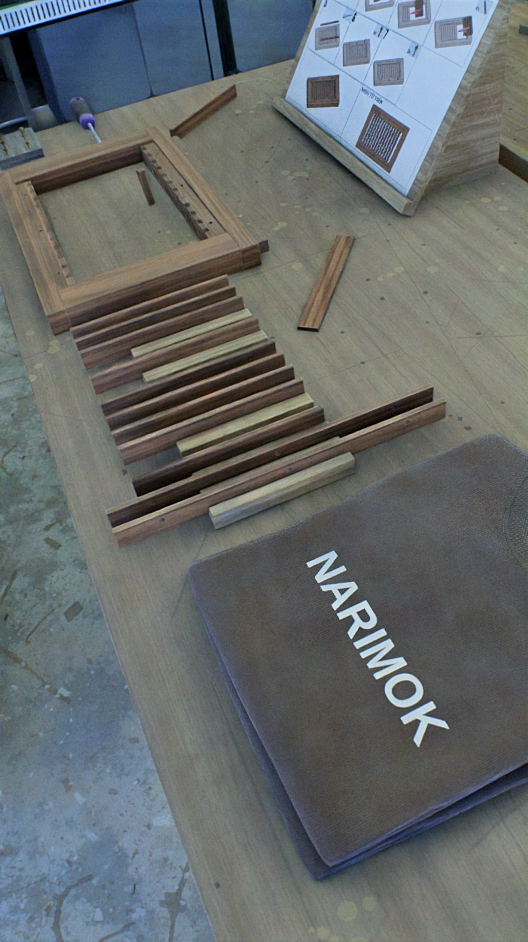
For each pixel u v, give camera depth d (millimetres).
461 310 929
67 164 1254
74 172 1265
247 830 553
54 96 3177
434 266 997
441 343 892
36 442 2003
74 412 885
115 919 1211
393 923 498
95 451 838
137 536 728
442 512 684
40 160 1358
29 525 1813
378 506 691
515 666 576
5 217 1227
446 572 640
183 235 1120
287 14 3287
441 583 633
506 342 881
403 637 608
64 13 1776
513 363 856
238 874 532
